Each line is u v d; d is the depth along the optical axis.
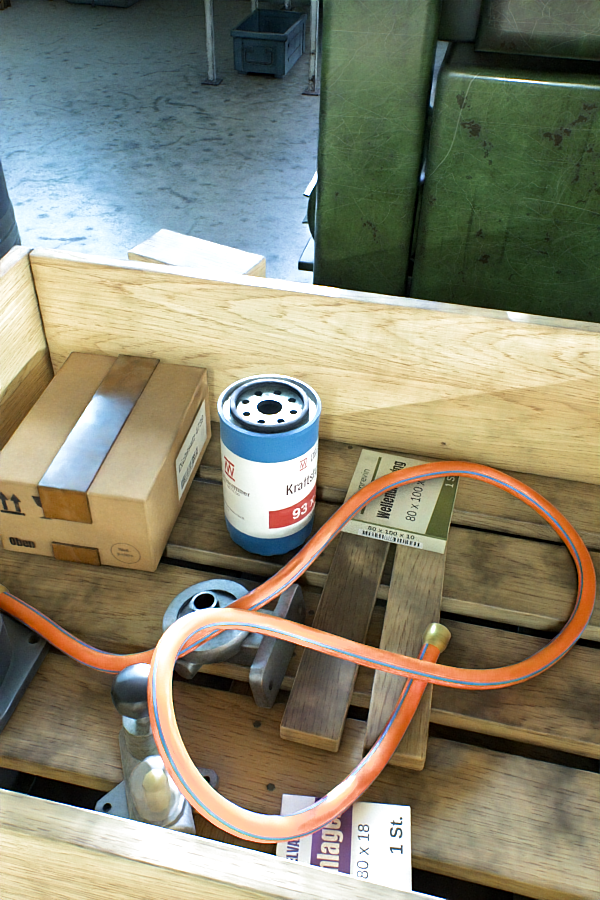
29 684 0.709
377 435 0.949
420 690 0.675
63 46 3.240
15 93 2.791
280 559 0.826
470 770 0.659
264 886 0.403
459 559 0.832
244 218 2.096
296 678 0.697
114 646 0.752
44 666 0.723
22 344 0.925
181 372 0.899
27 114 2.638
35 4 3.739
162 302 0.899
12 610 0.740
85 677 0.715
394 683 0.695
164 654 0.566
